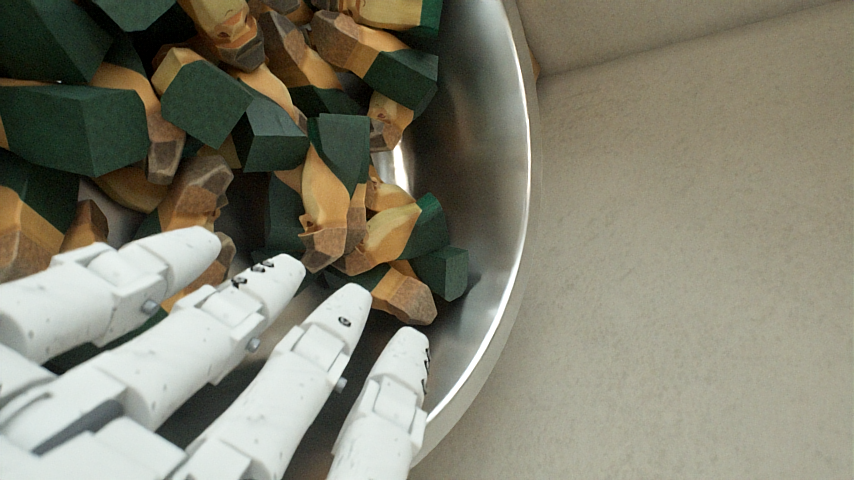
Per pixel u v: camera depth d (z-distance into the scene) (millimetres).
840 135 324
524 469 329
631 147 425
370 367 295
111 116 173
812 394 260
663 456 285
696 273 331
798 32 387
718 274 322
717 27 434
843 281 279
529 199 323
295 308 317
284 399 84
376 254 292
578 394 335
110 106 172
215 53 225
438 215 291
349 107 301
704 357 300
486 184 338
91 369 68
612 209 401
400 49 284
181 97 187
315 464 219
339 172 239
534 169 326
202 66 185
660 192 383
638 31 466
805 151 332
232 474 65
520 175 326
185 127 193
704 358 300
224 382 269
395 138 310
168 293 106
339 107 292
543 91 543
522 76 317
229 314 100
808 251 298
